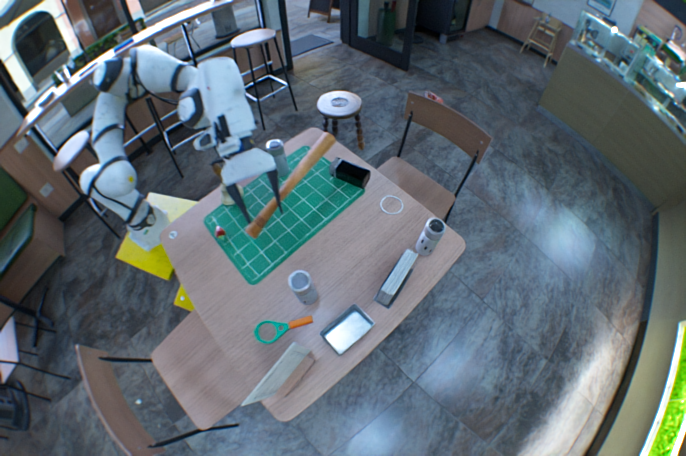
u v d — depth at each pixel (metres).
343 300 0.660
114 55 1.087
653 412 0.549
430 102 1.034
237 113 0.465
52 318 1.135
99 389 0.446
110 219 1.639
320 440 0.994
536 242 1.568
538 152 2.050
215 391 0.749
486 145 0.947
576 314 1.278
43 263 1.240
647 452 0.393
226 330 0.606
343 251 0.732
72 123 2.568
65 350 1.035
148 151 2.003
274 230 0.761
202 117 0.478
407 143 2.023
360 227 0.771
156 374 1.096
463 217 1.672
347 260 0.718
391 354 1.240
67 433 0.690
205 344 0.841
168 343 0.825
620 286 1.341
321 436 1.007
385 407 1.092
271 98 2.364
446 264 0.710
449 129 1.067
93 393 0.410
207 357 0.815
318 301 0.658
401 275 0.596
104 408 0.406
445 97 2.409
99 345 1.120
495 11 3.587
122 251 0.849
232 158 0.510
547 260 1.494
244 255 0.718
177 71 0.525
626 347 1.084
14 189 0.995
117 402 0.477
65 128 2.526
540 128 2.256
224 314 0.629
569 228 1.625
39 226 1.200
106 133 0.560
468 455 0.912
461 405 1.073
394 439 0.996
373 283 0.684
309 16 3.786
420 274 0.696
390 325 0.626
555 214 1.691
